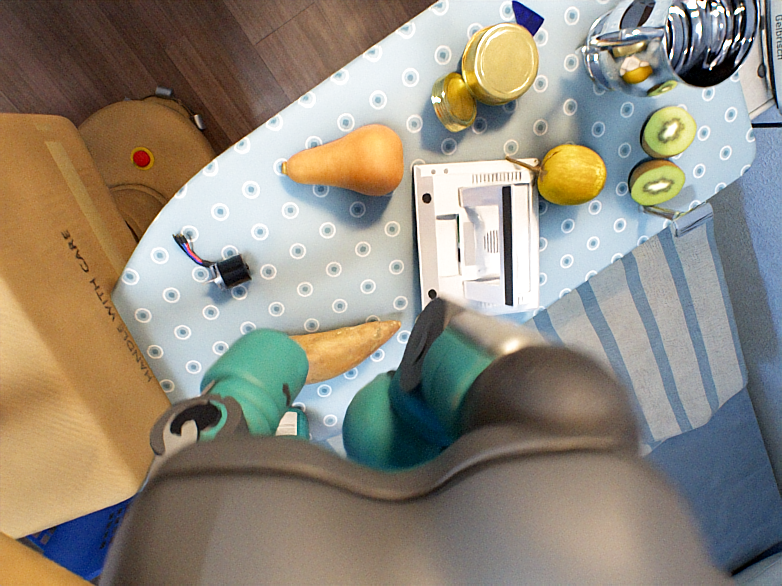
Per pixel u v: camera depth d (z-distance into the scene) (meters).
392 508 0.054
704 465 1.426
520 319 0.603
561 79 0.506
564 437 0.054
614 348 1.073
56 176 0.472
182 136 1.003
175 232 0.487
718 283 1.065
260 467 0.054
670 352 1.109
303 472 0.054
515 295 0.468
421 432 0.105
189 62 1.176
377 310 0.561
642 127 0.543
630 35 0.375
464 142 0.510
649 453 1.364
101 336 0.457
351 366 0.534
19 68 1.110
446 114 0.455
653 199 0.549
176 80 1.184
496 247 0.522
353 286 0.545
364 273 0.542
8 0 1.061
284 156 0.481
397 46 0.464
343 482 0.056
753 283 1.150
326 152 0.450
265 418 0.129
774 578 1.544
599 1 0.485
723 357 1.149
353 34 1.224
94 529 1.509
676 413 1.185
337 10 1.198
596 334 1.049
